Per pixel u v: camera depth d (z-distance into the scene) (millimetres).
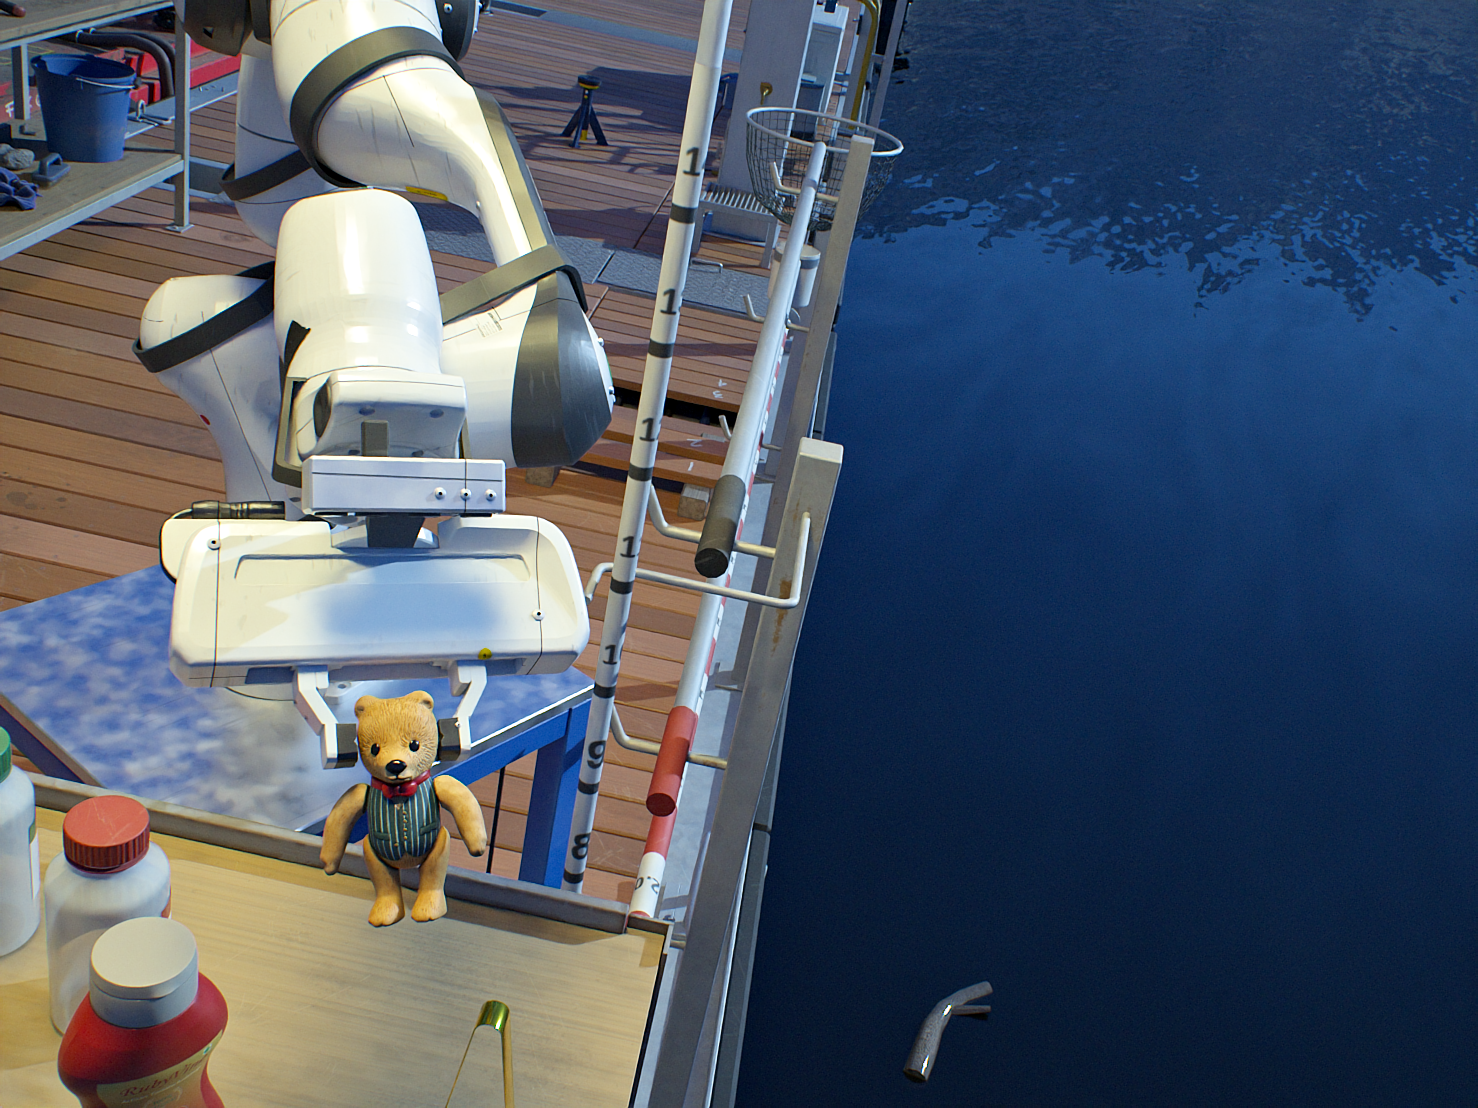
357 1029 963
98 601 1457
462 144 887
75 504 3203
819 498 1306
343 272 744
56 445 3421
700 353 4762
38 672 1340
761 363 1707
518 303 845
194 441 3566
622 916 1076
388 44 890
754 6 5595
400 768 669
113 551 3066
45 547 3031
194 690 1360
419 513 668
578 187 6259
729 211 5646
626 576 1124
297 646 676
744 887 2528
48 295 4182
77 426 3521
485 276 849
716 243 5910
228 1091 902
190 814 1081
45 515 3141
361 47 886
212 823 1078
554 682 1482
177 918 1018
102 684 1343
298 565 696
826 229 3053
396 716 678
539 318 831
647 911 1580
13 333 3915
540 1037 986
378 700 687
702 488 3731
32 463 3327
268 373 1227
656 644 3146
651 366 1044
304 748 1316
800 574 1209
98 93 4392
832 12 8525
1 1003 928
